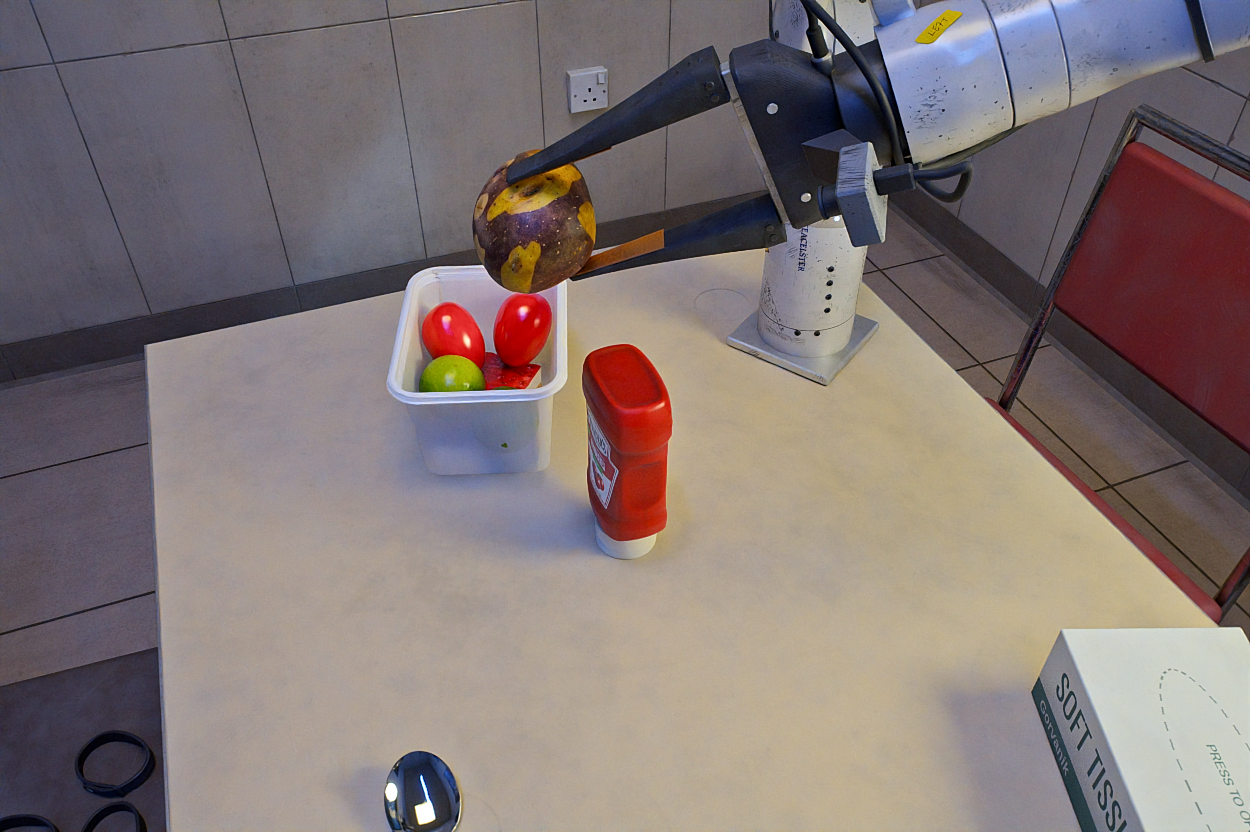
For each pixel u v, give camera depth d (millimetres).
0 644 1611
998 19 471
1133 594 743
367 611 733
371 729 660
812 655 703
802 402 910
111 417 2030
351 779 633
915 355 962
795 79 496
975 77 475
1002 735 655
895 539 785
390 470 844
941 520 800
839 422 889
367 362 956
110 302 2077
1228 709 588
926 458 854
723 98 507
